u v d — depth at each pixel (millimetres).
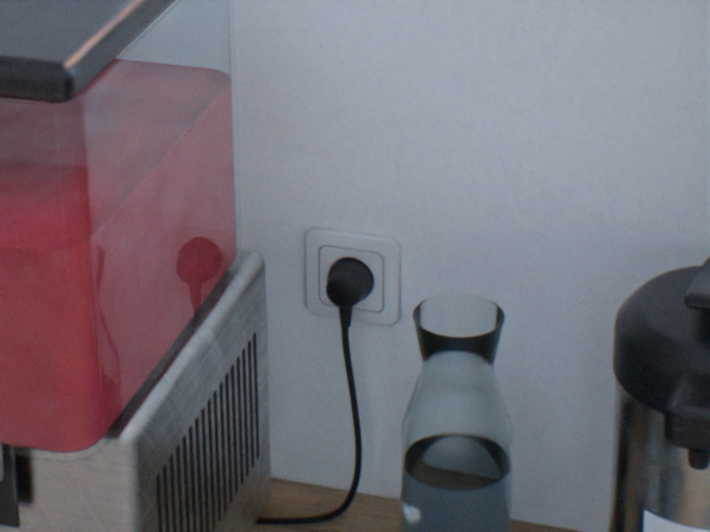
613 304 1740
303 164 1792
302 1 1734
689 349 1530
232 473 1746
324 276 1817
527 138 1710
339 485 1906
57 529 1569
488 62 1696
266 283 1851
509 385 1804
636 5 1634
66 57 1364
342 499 1888
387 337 1829
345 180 1784
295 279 1839
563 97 1685
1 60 1366
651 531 1597
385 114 1747
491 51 1692
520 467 1831
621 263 1723
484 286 1776
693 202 1680
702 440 1478
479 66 1701
